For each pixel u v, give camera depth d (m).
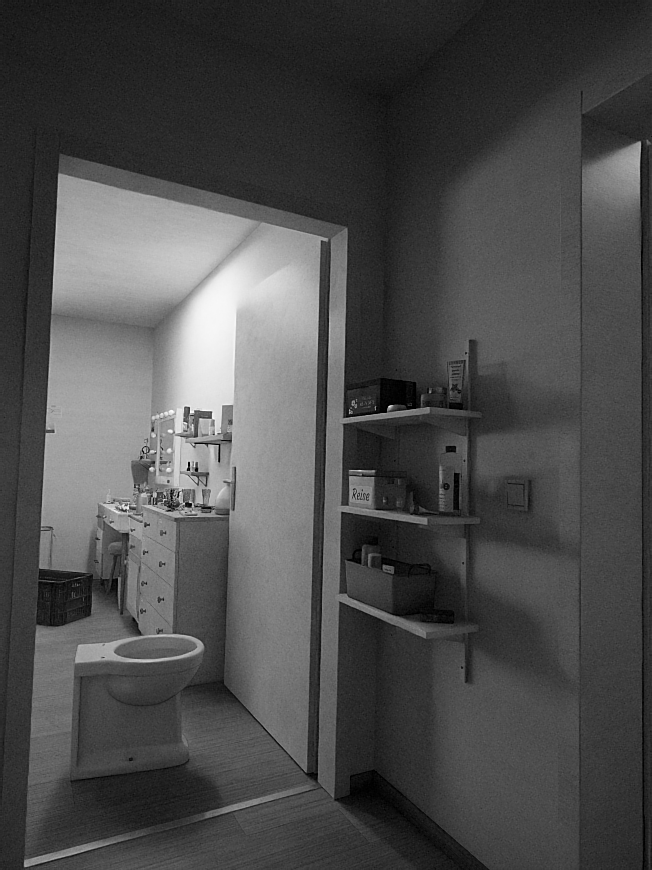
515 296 1.560
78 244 3.694
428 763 1.790
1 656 1.518
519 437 1.525
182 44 1.805
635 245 1.461
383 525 2.068
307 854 1.673
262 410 2.647
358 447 2.063
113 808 1.872
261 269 3.268
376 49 1.915
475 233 1.712
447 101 1.857
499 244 1.622
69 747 2.265
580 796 1.299
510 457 1.549
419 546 1.879
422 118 1.973
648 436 1.472
